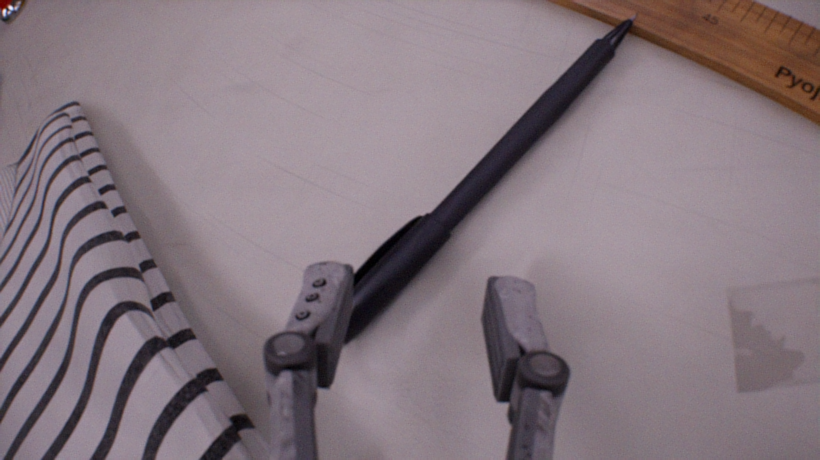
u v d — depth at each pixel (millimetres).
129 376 179
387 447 173
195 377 175
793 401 133
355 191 224
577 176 190
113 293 199
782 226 154
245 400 201
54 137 290
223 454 154
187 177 270
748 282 152
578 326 168
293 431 105
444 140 218
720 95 181
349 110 245
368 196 220
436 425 171
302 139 249
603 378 158
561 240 182
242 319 218
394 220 211
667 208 172
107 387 187
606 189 183
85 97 361
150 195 276
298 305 143
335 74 260
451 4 252
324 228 222
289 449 101
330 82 259
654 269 166
